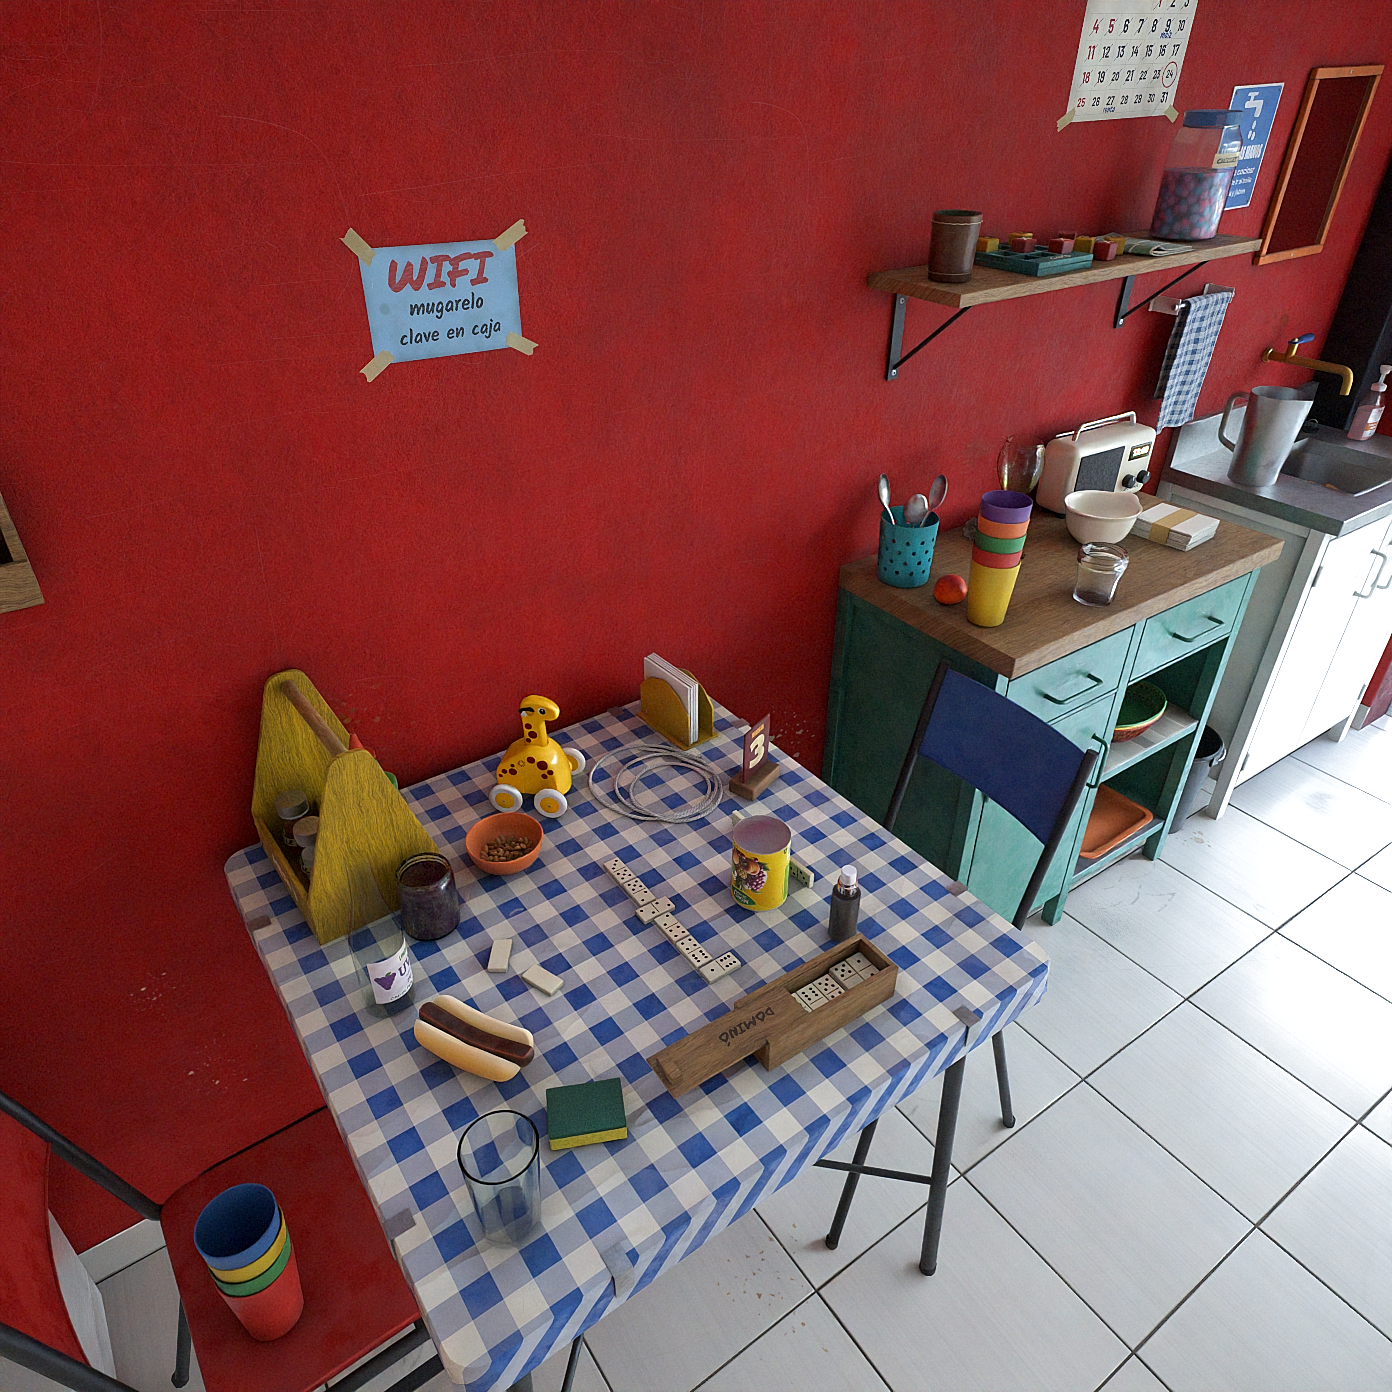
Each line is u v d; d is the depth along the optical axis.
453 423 1.328
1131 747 2.162
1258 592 2.341
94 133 0.987
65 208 1.000
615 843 1.419
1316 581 2.243
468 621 1.480
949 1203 1.748
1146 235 1.912
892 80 1.484
